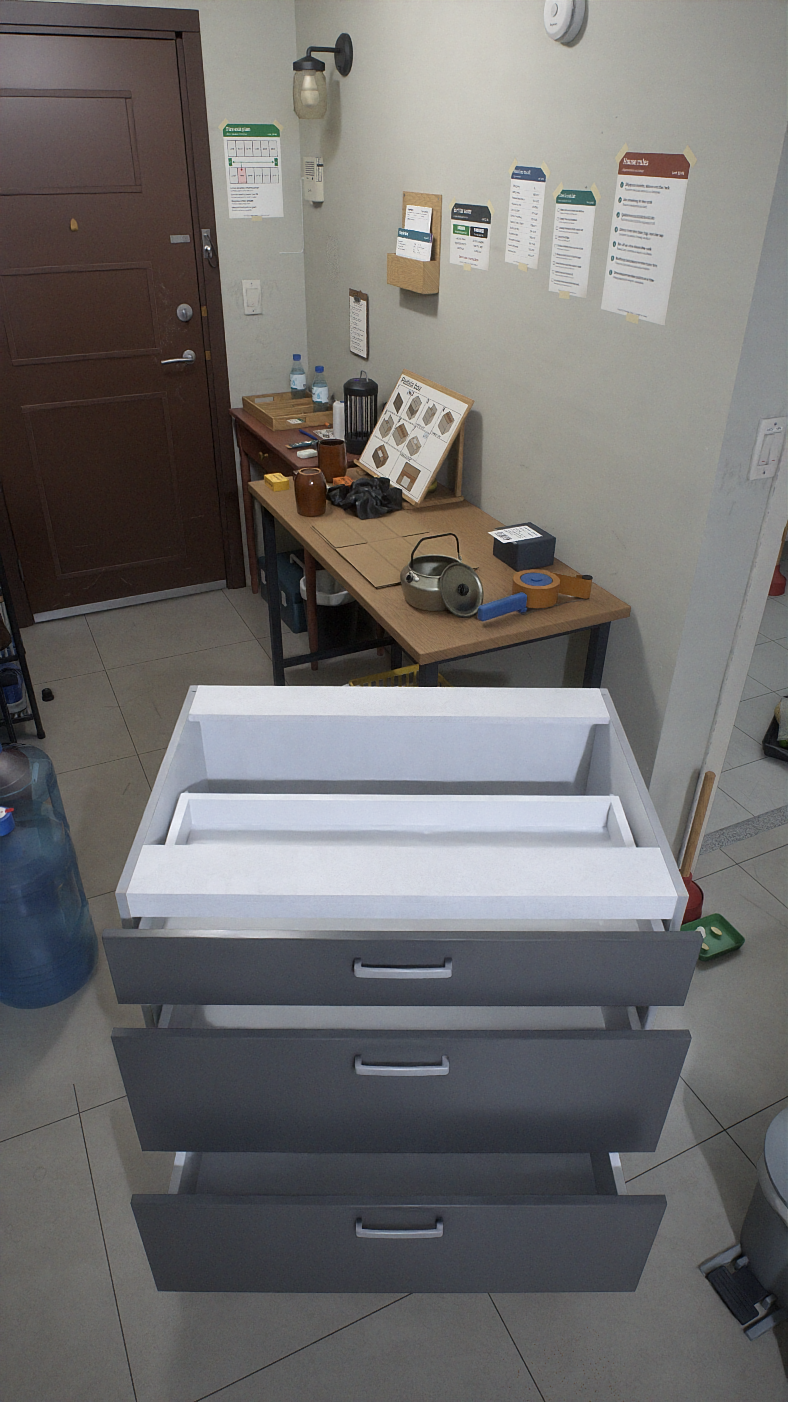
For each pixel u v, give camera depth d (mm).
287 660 3069
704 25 1489
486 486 2514
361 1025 1495
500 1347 1454
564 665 2357
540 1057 1212
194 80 2907
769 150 1434
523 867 1262
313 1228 1314
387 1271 1390
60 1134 1765
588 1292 1527
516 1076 1236
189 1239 1332
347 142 2808
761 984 2105
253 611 3747
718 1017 2024
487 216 2204
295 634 3576
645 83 1639
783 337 1613
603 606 2023
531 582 2001
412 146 2453
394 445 2680
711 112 1520
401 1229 1316
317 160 2999
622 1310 1503
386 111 2539
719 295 1601
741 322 1571
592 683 2141
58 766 2809
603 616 2001
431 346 2618
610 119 1743
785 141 1408
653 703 2049
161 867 1254
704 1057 1933
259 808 1478
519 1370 1426
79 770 2793
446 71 2218
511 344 2240
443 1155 1590
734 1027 2000
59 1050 1930
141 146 2948
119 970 1181
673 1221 1632
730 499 1764
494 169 2132
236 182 3127
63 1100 1828
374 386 2879
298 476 2436
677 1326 1482
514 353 2237
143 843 1296
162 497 3591
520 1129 1308
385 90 2516
